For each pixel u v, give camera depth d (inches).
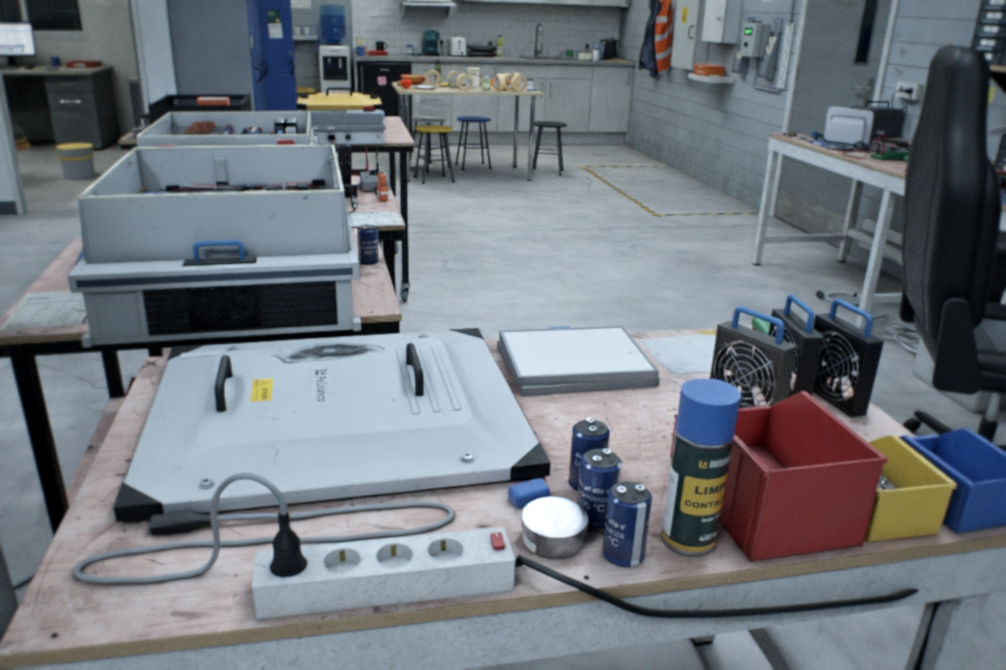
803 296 165.37
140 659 30.30
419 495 39.49
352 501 38.81
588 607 34.01
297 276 56.13
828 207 203.75
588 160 307.35
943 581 38.29
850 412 48.63
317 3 318.13
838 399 50.44
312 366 48.45
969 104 78.32
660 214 228.34
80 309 61.23
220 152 73.35
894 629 75.10
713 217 227.48
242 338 60.36
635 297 161.24
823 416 38.94
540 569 33.21
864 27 185.11
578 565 34.88
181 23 198.88
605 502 36.76
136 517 36.26
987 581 39.03
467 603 32.41
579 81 329.75
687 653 71.65
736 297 163.33
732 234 210.46
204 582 32.99
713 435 33.16
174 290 55.01
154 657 30.40
